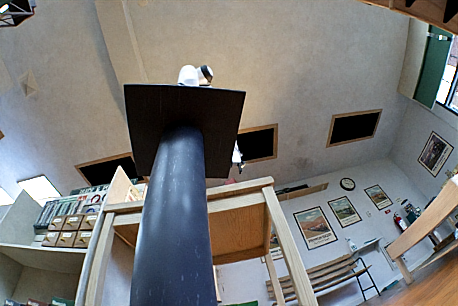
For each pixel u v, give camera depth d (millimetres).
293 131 2938
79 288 466
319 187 3377
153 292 171
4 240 681
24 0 320
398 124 3266
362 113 2888
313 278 2207
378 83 2554
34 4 377
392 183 3239
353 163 3776
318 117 2837
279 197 3325
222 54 2040
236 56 2080
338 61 2258
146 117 487
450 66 1577
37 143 2151
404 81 2431
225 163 642
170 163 363
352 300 1795
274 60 2173
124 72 1794
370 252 2284
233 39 1941
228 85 2306
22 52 1276
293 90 2480
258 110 2605
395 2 356
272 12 1776
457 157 1896
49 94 1779
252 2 1678
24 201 991
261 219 1038
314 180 3709
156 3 1515
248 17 1792
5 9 847
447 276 482
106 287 617
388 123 3191
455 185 678
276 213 723
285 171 3508
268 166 3343
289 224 3007
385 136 3426
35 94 1688
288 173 3560
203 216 306
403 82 2463
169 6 1570
